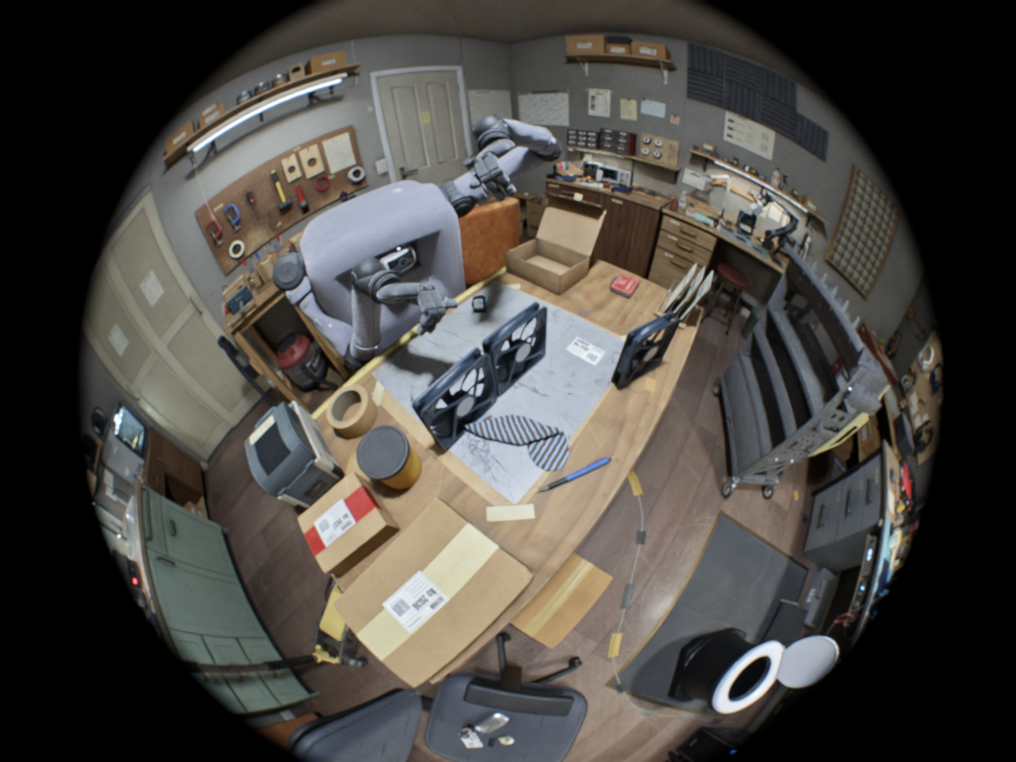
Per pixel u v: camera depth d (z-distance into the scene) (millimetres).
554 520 399
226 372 1318
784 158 706
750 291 1747
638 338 424
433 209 555
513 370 557
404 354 628
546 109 1725
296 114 709
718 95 692
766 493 1012
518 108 1851
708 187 1428
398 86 1053
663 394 520
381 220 518
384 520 356
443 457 474
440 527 307
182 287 739
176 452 914
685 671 519
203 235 716
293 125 759
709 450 1264
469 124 1741
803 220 925
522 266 743
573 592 778
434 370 592
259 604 746
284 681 355
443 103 1421
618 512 1146
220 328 1150
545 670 709
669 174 1590
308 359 1534
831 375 634
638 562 986
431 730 287
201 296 905
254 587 810
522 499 423
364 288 442
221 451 1385
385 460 386
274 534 1062
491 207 1579
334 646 658
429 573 271
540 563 359
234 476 1265
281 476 331
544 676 646
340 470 439
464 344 632
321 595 890
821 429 539
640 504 1152
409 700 274
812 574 589
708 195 1481
